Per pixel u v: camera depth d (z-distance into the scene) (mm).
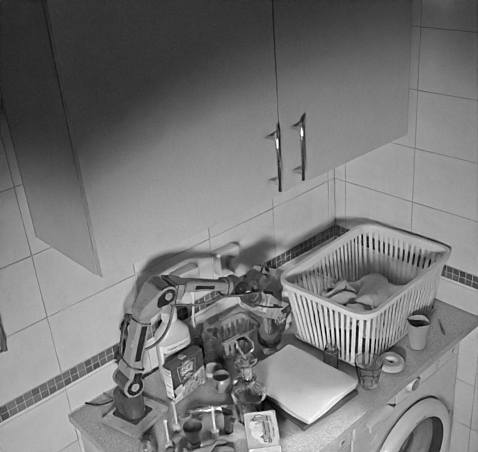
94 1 1332
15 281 1774
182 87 1543
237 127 1698
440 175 2214
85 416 2017
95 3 1335
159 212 1607
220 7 1549
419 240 2332
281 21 1692
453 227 2252
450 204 2227
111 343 2065
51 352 1921
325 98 1896
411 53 2126
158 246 1636
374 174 2426
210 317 2337
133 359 1888
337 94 1926
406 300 2124
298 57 1773
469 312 2335
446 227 2274
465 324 2271
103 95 1409
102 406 2050
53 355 1929
